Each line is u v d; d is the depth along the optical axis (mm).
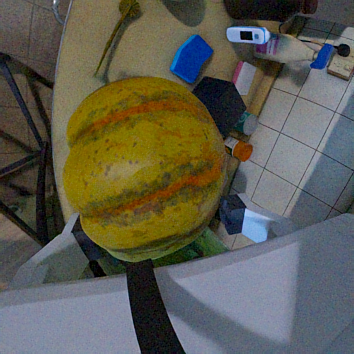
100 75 138
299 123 556
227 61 374
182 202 51
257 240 89
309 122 543
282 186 626
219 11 240
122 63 161
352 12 272
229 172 683
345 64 428
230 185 700
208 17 233
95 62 117
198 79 338
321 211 592
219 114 350
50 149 353
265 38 283
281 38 362
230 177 686
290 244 56
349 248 61
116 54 140
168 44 213
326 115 518
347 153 520
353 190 537
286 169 608
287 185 619
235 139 559
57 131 111
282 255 50
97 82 140
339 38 430
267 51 400
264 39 285
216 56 334
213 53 320
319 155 555
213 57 329
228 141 556
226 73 401
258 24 356
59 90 87
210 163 61
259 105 578
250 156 649
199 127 55
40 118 248
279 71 534
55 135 110
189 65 271
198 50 262
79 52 84
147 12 130
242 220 88
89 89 134
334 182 555
